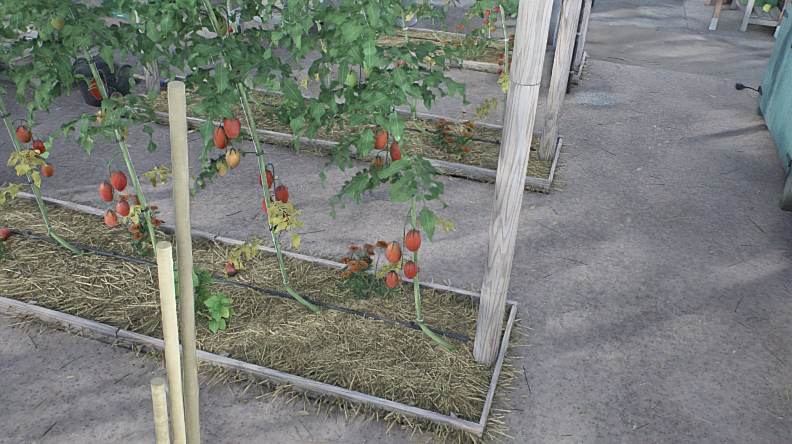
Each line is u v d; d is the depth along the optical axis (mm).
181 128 395
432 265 2790
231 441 1976
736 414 2155
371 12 1579
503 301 2102
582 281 2736
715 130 4166
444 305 2466
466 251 2891
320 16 1724
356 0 1780
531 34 1665
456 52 2026
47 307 2375
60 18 1896
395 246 2025
